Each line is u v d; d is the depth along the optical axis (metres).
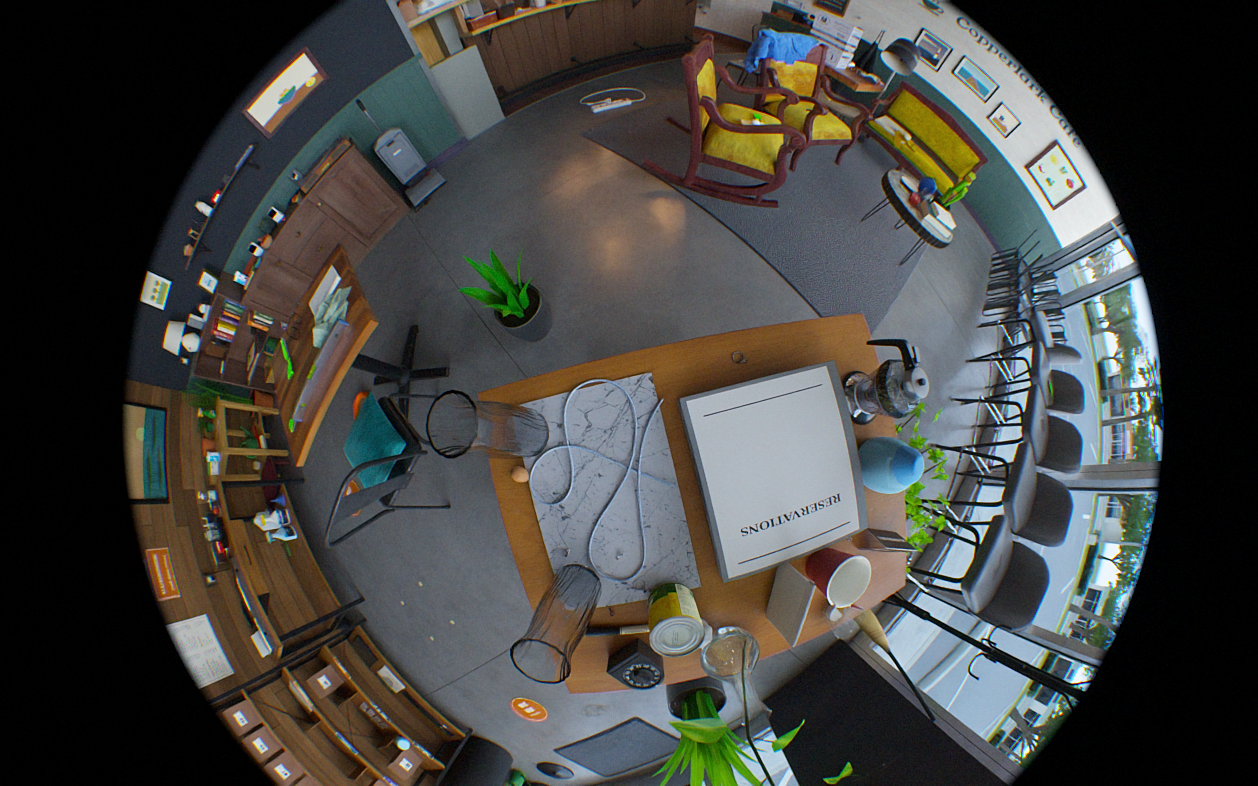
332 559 1.292
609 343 1.415
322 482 1.345
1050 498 0.462
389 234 1.515
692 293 1.438
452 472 1.360
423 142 1.263
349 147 0.675
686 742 0.738
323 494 1.337
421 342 1.424
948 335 1.436
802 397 0.421
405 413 1.339
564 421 0.453
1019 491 0.583
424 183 1.453
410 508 1.056
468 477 1.358
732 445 0.423
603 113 1.606
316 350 0.656
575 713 1.224
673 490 0.447
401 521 1.332
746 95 1.651
